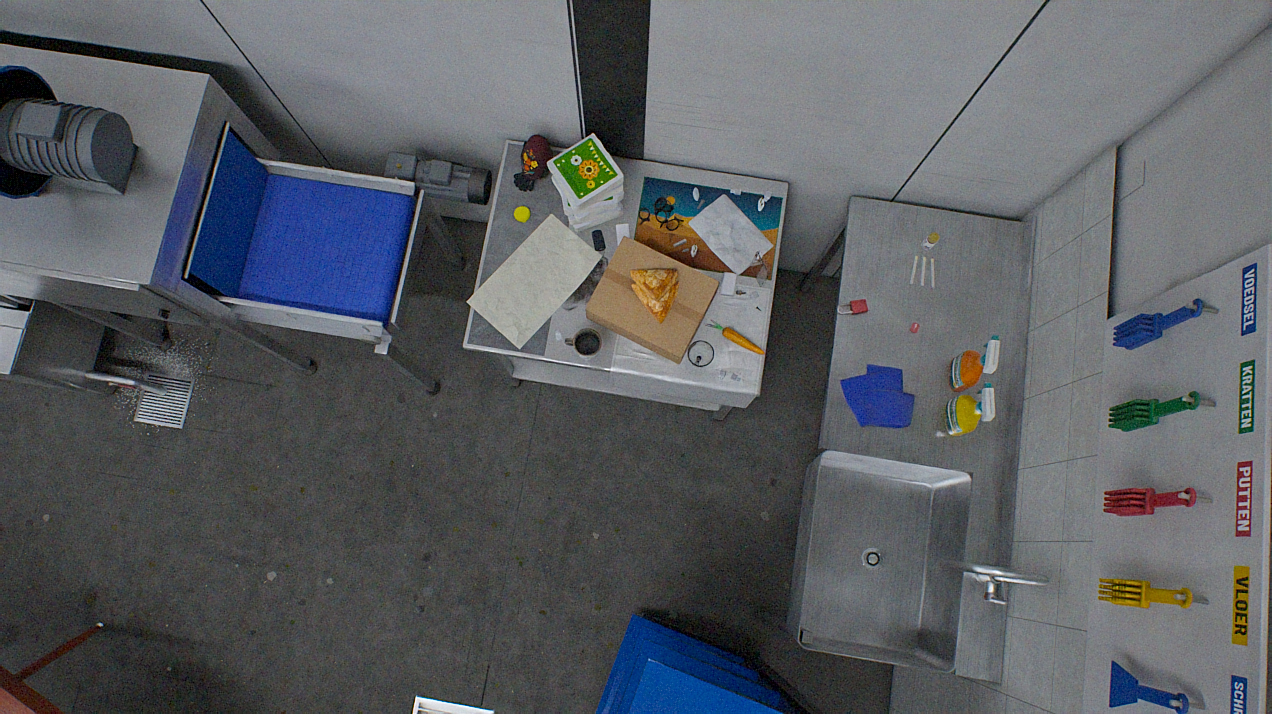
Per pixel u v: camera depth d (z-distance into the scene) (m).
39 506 3.459
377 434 3.508
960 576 2.527
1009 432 2.585
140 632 3.360
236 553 3.418
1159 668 1.696
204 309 2.569
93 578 3.402
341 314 2.720
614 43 2.186
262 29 2.411
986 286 2.683
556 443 3.496
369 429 3.512
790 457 3.479
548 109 2.596
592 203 2.609
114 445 3.506
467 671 3.324
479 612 3.367
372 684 3.317
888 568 2.784
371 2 2.191
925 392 2.618
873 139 2.447
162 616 3.371
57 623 3.368
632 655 2.851
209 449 3.500
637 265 2.631
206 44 2.549
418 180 2.827
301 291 2.736
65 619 3.371
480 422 3.515
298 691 3.313
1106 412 2.050
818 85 2.223
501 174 2.810
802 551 2.643
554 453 3.488
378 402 3.534
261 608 3.375
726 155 2.698
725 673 2.458
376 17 2.255
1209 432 1.662
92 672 3.331
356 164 3.282
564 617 3.361
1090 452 2.120
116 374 3.327
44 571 3.408
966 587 2.504
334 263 2.754
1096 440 2.101
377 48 2.410
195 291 2.504
